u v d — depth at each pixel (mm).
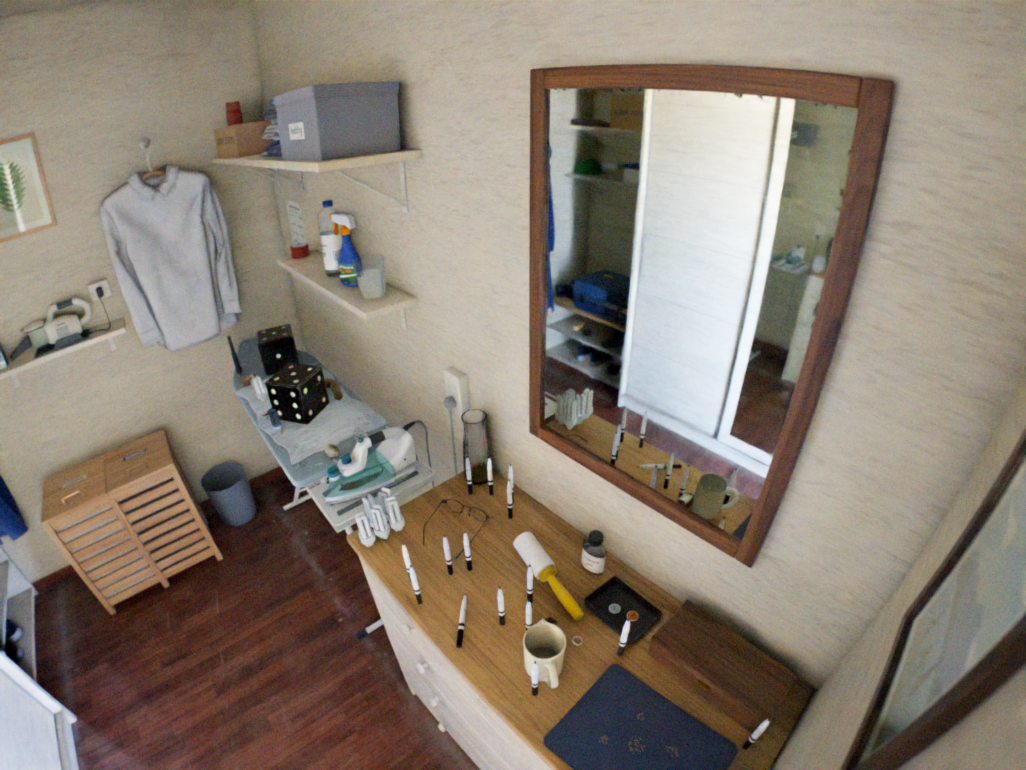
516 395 1185
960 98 382
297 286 2232
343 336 1956
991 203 400
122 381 1834
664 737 745
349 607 1929
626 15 624
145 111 1511
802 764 510
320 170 958
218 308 1913
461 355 1306
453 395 1356
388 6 1000
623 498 1032
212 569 2023
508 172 930
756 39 516
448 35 899
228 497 2163
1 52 1023
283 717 1477
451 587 1039
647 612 981
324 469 1404
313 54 1355
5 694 974
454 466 1593
